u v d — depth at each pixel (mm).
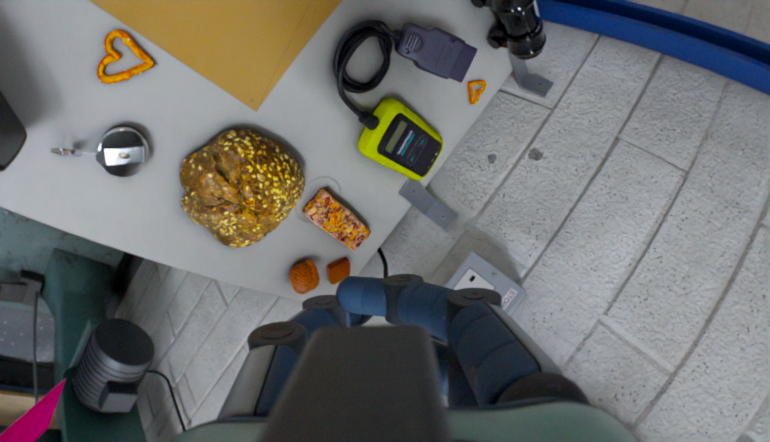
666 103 377
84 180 211
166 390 733
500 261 439
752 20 320
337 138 350
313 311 127
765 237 259
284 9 245
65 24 154
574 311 366
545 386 52
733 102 319
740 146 302
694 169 333
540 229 425
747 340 241
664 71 389
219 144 256
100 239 239
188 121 245
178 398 696
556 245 406
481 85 454
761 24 310
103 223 235
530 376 56
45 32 148
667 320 301
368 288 130
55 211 204
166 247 285
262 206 282
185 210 269
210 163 255
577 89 461
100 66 180
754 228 272
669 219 335
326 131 337
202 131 257
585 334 350
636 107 401
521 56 389
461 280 414
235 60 244
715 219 302
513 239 441
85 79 180
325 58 293
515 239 439
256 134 278
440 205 513
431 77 387
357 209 425
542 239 419
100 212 230
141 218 257
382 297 126
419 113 406
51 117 175
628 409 290
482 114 540
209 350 691
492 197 481
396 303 123
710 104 339
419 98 393
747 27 324
